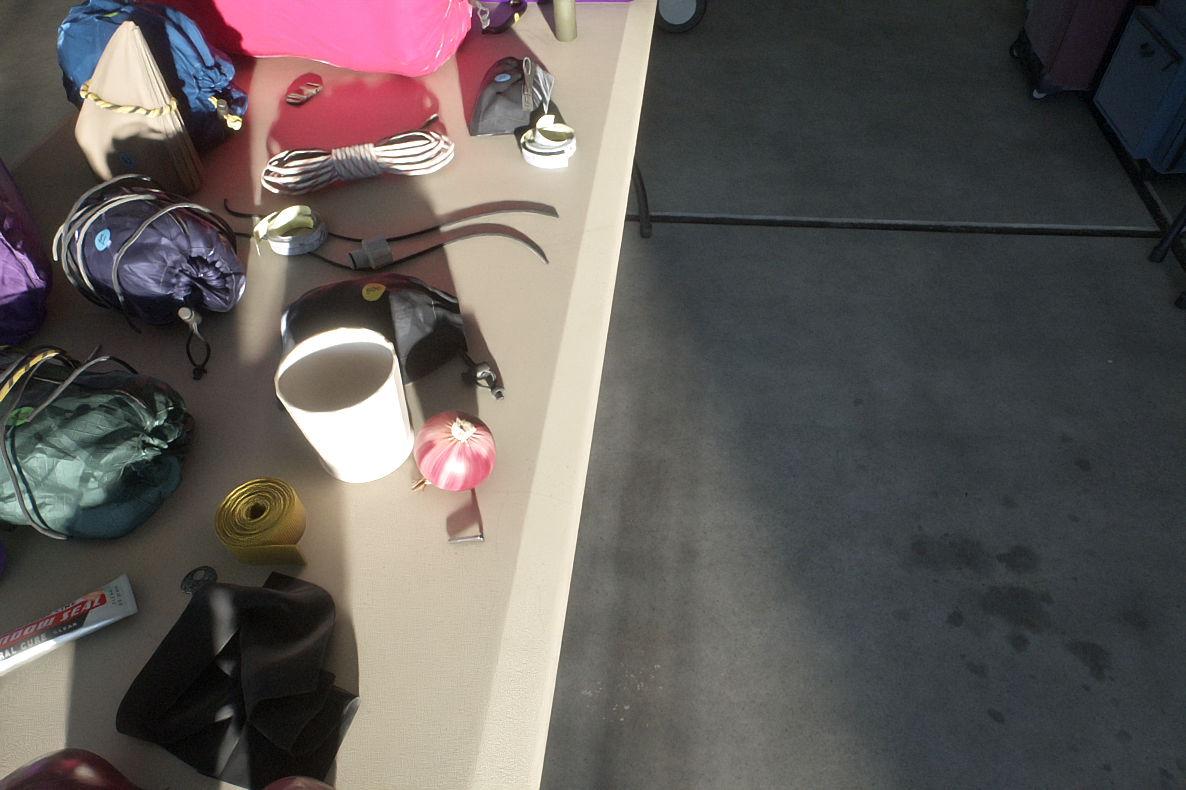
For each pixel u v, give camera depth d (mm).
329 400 630
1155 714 1185
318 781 416
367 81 1052
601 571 1387
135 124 820
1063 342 1705
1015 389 1622
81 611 529
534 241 804
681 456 1546
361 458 590
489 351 701
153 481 585
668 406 1633
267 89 1049
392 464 615
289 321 661
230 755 477
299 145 950
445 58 1056
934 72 2518
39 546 585
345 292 663
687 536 1426
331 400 632
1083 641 1264
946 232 1975
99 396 580
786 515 1446
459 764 469
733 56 2650
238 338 727
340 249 810
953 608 1311
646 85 2542
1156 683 1215
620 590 1361
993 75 2488
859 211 2048
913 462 1512
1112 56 2244
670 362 1717
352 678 508
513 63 971
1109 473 1475
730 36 2750
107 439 563
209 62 899
